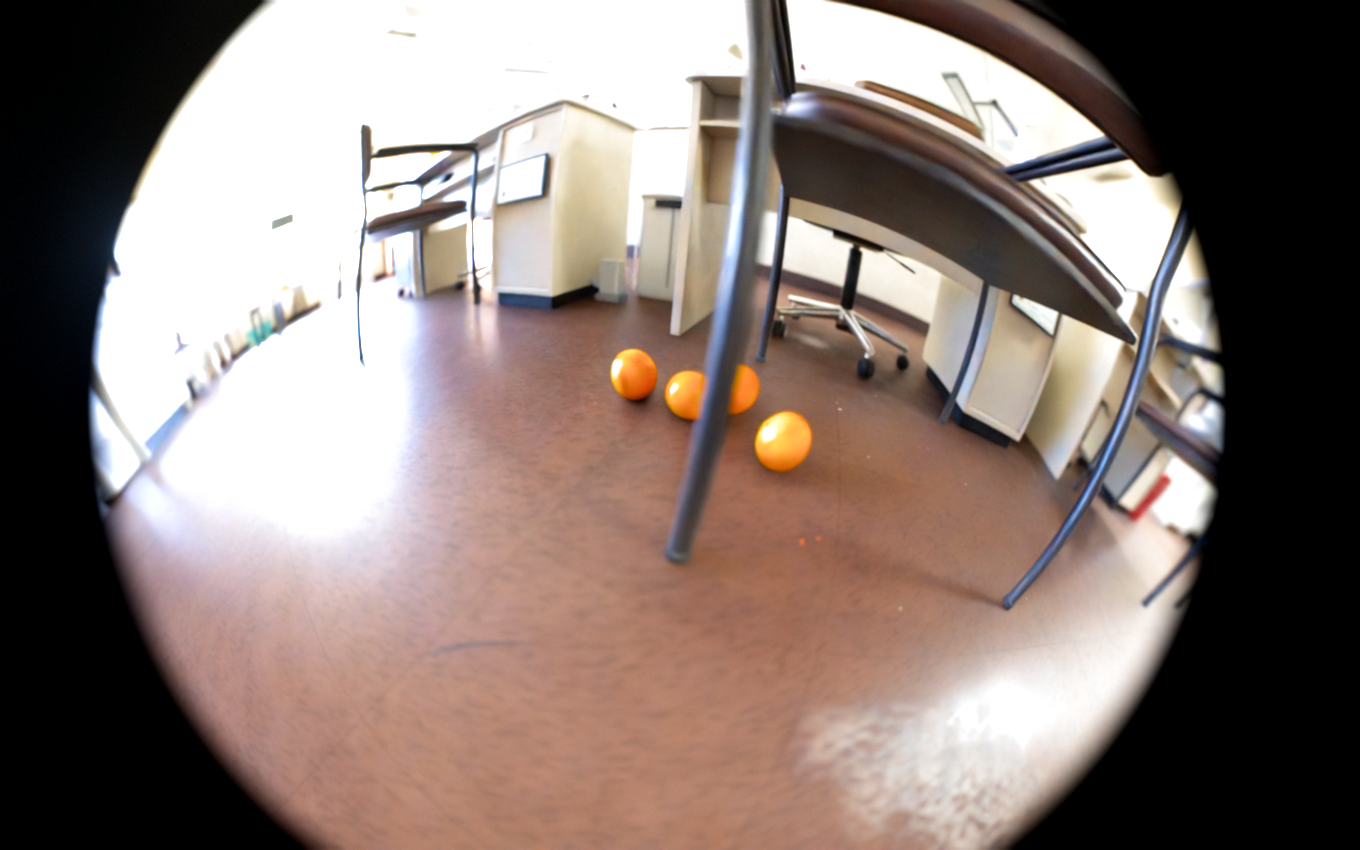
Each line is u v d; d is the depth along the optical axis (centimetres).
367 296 178.1
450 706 11.2
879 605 22.0
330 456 30.7
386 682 9.9
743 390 47.6
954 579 21.3
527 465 38.3
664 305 105.6
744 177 15.7
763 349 69.3
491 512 31.1
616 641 21.1
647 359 49.6
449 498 31.5
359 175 36.2
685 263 70.8
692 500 25.4
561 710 14.3
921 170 11.1
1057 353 35.1
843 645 19.0
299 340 91.7
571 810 5.5
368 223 49.4
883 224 39.5
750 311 19.7
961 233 18.4
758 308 116.9
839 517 33.6
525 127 64.1
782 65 21.8
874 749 7.5
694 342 77.6
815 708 13.8
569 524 31.6
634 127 84.9
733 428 48.5
